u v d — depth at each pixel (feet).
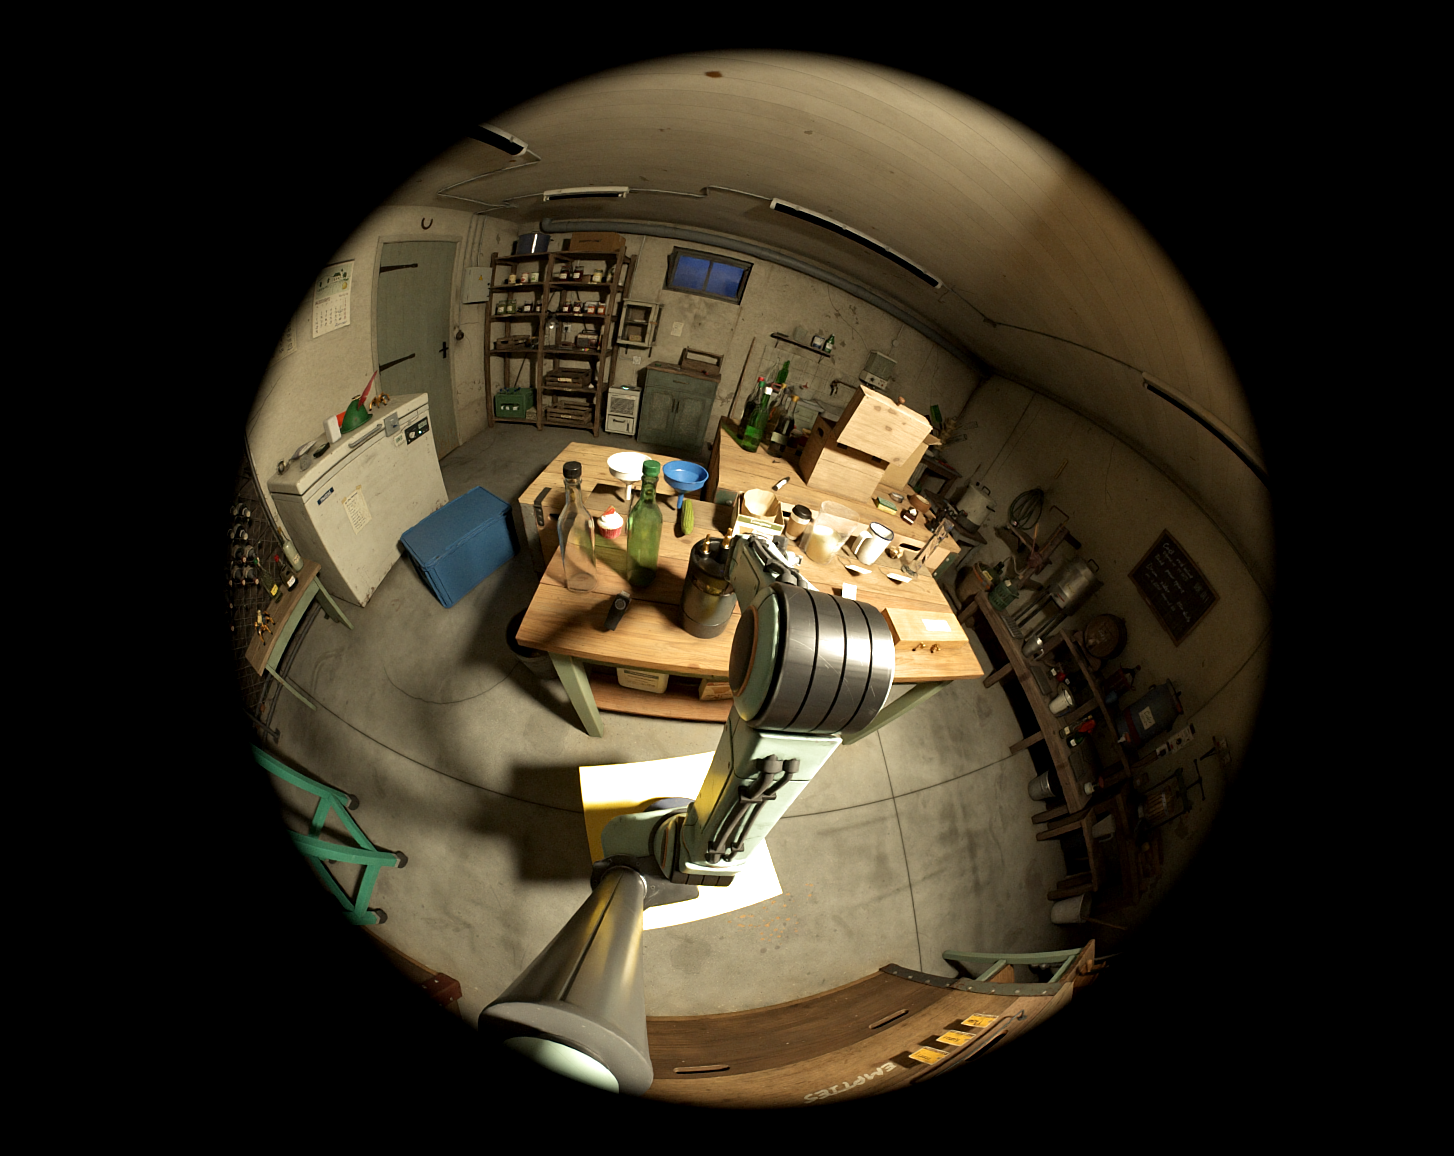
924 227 2.484
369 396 2.646
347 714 1.752
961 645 2.804
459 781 2.301
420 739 2.333
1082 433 5.335
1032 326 3.499
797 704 0.359
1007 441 8.279
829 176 2.003
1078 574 4.887
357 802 1.124
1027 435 7.411
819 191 2.532
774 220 4.253
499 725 3.049
